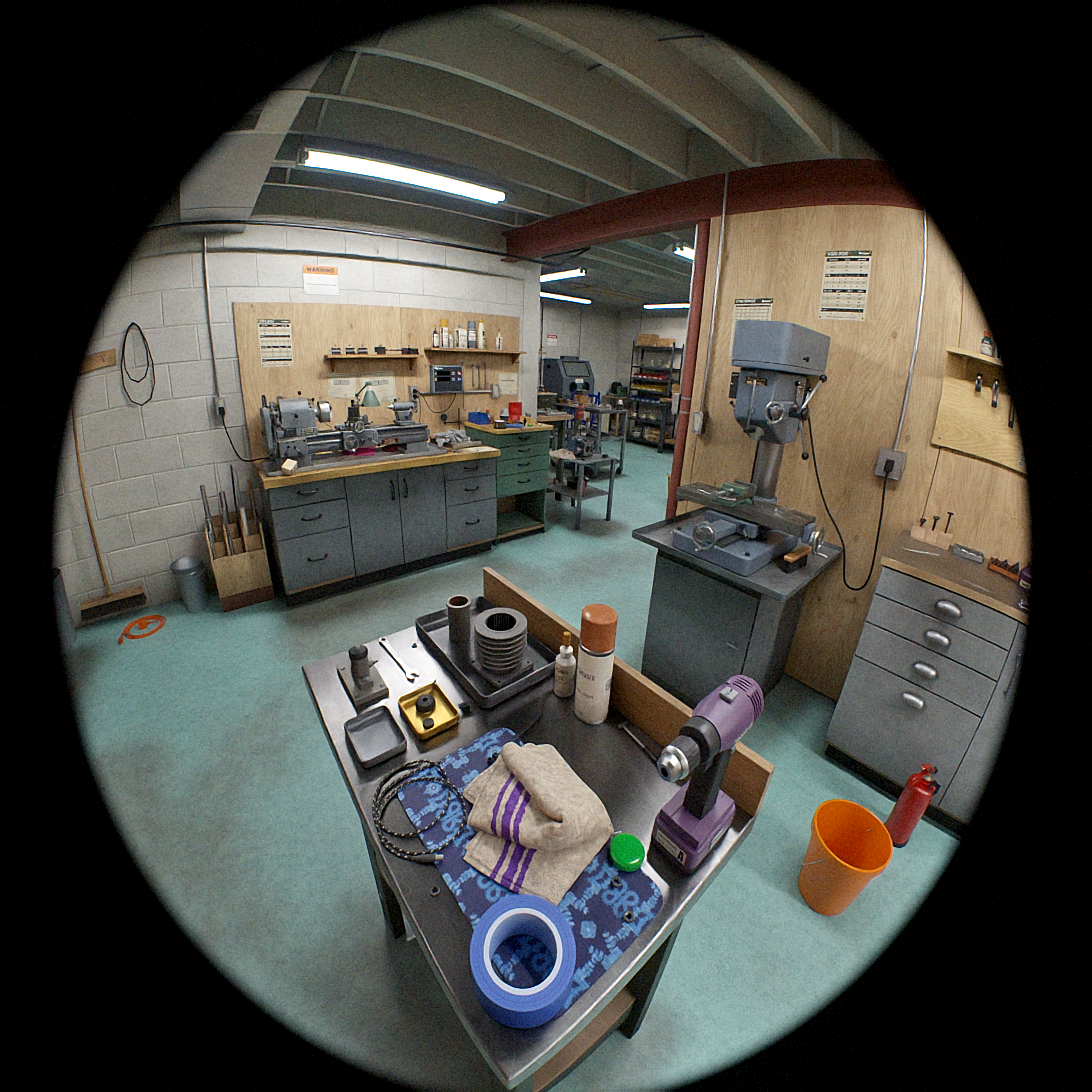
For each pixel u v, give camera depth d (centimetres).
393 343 324.5
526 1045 38.3
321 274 278.9
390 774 68.4
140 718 179.7
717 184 214.0
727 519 189.0
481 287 358.1
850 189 165.6
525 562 356.3
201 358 248.2
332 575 286.1
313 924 117.5
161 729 176.4
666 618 207.6
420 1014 100.0
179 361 240.4
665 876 55.6
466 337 351.2
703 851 55.0
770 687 221.4
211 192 165.0
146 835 129.7
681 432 262.3
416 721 79.1
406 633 104.4
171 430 248.4
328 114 169.4
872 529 188.4
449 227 325.0
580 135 212.6
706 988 107.3
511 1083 35.6
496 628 94.8
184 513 266.5
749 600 171.9
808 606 219.5
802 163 174.3
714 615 186.3
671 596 202.7
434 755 72.8
